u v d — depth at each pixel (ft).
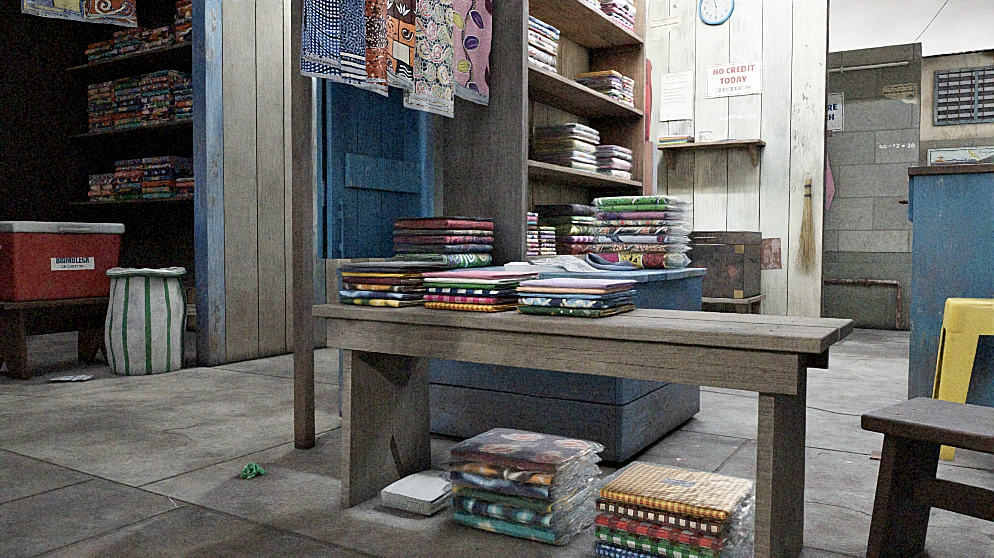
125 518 5.384
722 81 15.372
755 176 15.135
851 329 4.663
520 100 8.706
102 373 11.349
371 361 5.798
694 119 15.733
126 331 11.095
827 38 14.530
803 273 14.740
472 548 4.896
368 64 7.146
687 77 15.742
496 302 5.163
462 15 8.398
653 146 13.923
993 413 4.429
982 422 4.204
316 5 6.535
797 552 4.723
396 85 7.563
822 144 14.469
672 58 15.914
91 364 12.177
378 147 8.599
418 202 9.269
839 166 17.926
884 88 17.362
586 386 6.742
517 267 7.226
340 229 8.096
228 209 12.187
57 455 6.958
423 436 6.380
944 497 4.422
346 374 5.635
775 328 4.226
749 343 3.981
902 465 4.433
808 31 14.514
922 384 8.140
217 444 7.387
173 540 4.994
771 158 14.963
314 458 6.927
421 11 7.801
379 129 8.605
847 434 7.855
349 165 8.098
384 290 5.569
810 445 7.424
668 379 4.266
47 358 12.774
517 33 8.692
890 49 17.267
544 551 4.852
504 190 8.863
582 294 4.816
